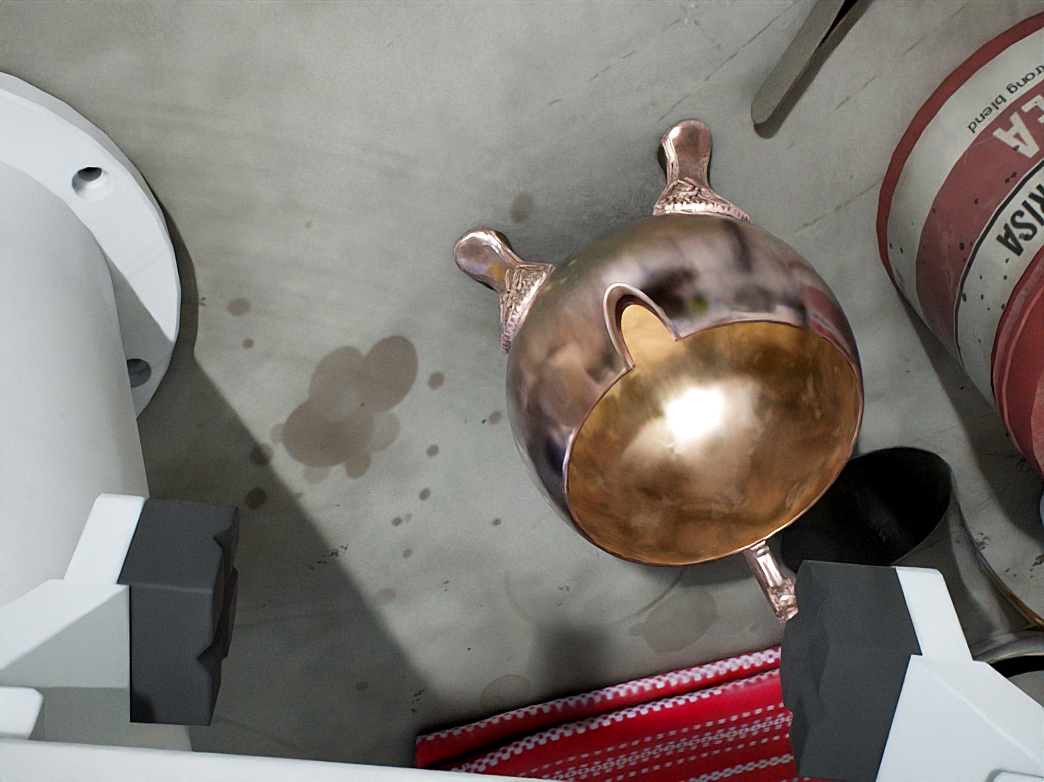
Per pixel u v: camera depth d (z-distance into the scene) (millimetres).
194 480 463
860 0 428
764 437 455
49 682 160
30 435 307
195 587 167
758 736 587
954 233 435
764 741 591
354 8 390
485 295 451
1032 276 406
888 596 178
